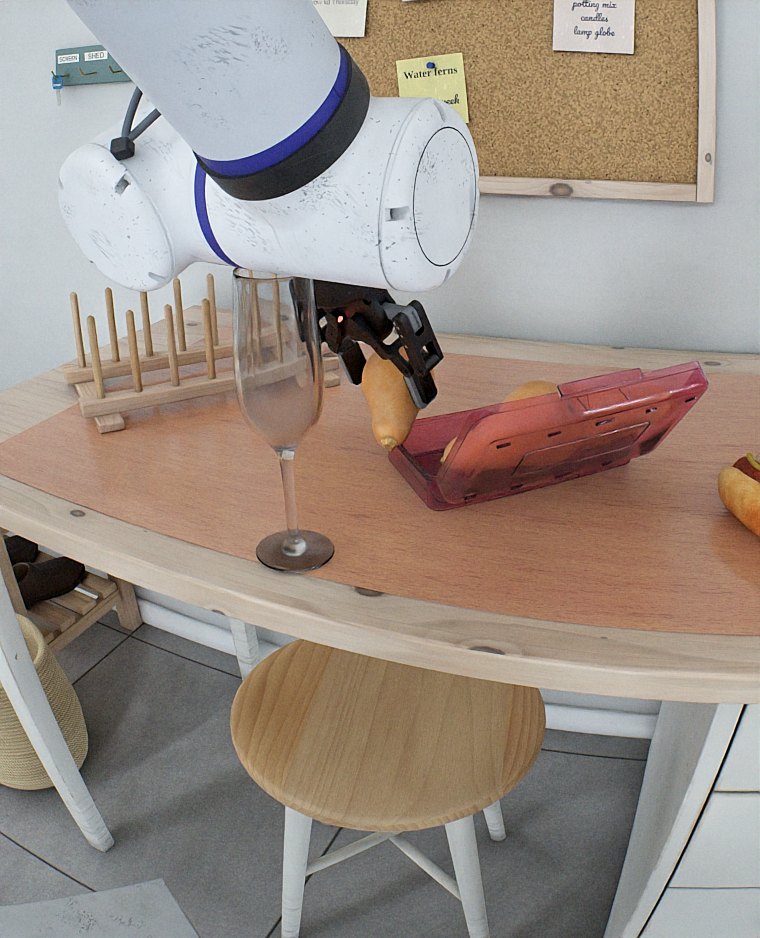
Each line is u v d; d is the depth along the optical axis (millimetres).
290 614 466
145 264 443
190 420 764
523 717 667
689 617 437
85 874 705
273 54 316
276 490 629
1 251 1360
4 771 811
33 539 551
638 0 915
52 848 741
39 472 624
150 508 584
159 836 825
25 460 643
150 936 275
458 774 587
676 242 957
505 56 982
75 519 555
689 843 425
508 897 741
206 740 1072
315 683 724
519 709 680
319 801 549
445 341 1024
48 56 1247
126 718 1097
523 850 837
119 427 727
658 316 978
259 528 566
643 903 449
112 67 1184
